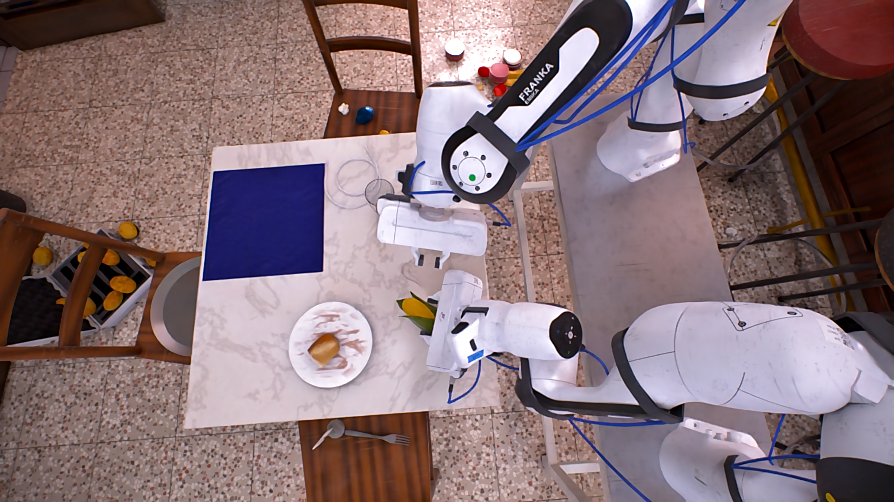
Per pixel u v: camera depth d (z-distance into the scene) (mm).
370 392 771
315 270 841
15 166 1764
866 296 1389
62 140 1796
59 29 1877
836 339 287
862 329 315
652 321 402
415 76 1204
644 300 869
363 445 1009
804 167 1459
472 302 664
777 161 1697
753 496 566
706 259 891
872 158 1344
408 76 1855
